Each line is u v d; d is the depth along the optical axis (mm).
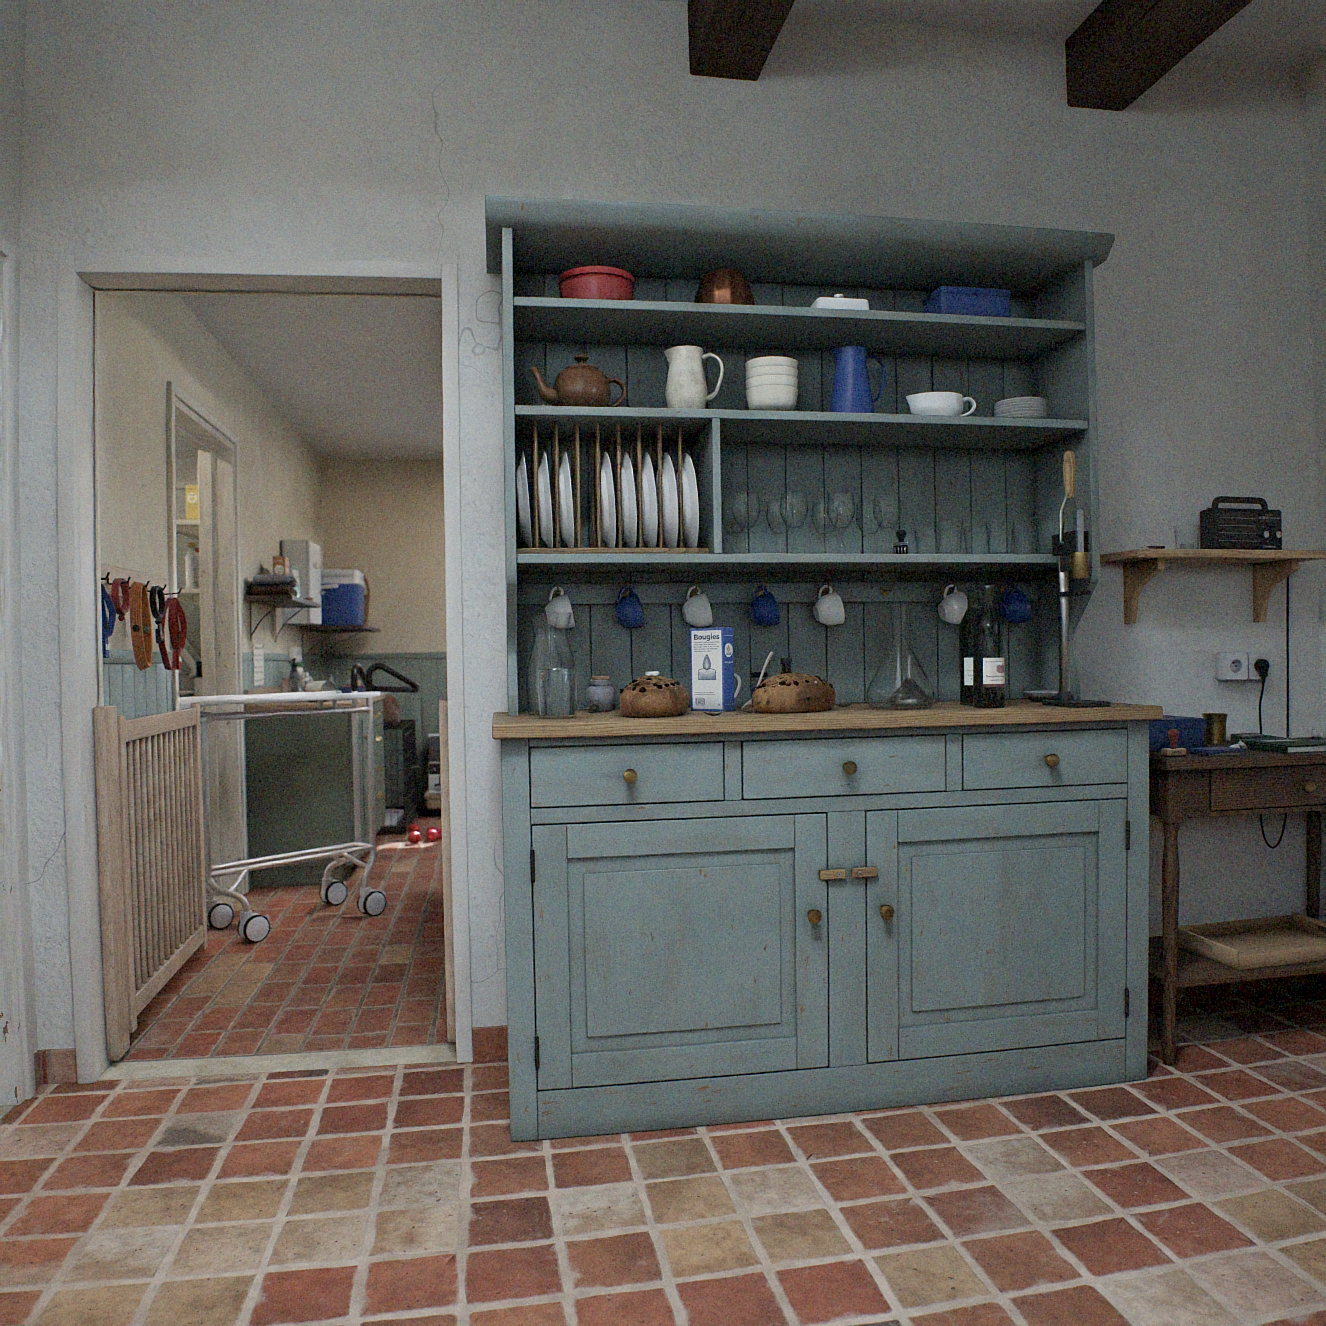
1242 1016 2886
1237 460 3050
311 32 2616
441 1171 2111
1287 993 3063
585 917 2261
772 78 2813
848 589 2803
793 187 2822
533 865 2231
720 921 2309
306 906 4439
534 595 2670
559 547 2481
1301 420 3085
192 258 2560
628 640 2726
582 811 2255
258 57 2595
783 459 2786
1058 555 2564
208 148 2580
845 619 2819
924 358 2847
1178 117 3013
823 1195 1996
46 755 2535
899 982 2383
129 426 3321
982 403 2875
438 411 5810
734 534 2767
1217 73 3030
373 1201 1992
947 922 2394
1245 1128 2202
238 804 4651
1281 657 3084
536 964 2242
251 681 4934
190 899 3453
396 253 2658
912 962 2383
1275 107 3066
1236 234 3047
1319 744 2635
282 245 2611
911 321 2549
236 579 4668
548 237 2445
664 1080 2299
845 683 2821
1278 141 3069
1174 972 2555
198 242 2579
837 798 2346
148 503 3502
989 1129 2254
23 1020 2436
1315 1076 2454
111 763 2672
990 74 2913
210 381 4295
